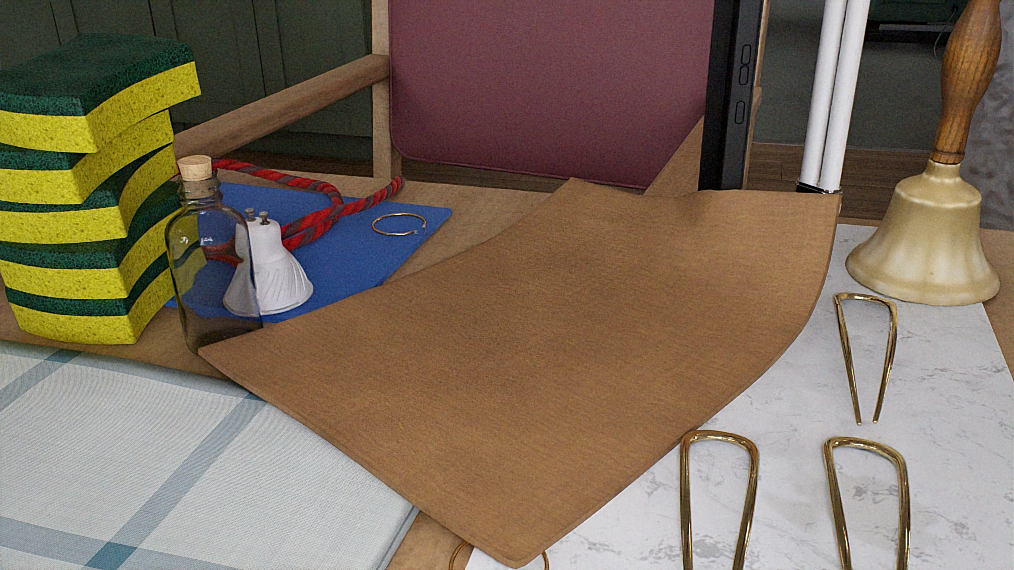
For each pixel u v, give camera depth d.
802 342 0.480
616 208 0.606
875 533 0.354
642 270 0.547
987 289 0.518
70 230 0.469
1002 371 0.454
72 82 0.435
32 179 0.443
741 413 0.424
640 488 0.378
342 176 0.715
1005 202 2.168
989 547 0.347
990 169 2.157
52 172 0.440
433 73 1.271
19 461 0.388
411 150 1.330
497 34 1.214
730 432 0.411
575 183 0.638
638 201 0.605
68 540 0.350
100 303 0.476
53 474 0.382
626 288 0.529
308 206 0.650
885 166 2.883
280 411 0.419
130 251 0.484
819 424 0.416
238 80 2.913
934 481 0.381
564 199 0.626
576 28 1.173
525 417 0.416
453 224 0.629
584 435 0.404
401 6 1.264
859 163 2.911
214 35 2.865
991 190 2.173
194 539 0.349
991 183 2.167
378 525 0.356
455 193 0.681
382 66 1.289
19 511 0.363
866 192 2.691
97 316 0.480
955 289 0.513
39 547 0.347
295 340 0.472
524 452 0.393
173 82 0.477
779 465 0.390
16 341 0.494
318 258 0.574
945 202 0.507
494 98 1.245
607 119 1.198
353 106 2.842
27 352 0.462
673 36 1.138
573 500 0.365
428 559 0.346
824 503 0.369
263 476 0.379
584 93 1.196
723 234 0.532
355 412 0.410
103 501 0.369
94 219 0.467
